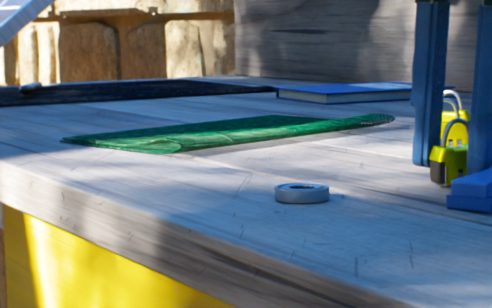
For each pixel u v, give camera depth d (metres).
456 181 0.531
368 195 0.583
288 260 0.431
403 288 0.382
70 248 0.693
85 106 1.227
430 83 0.599
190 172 0.683
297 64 1.692
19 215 0.779
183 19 2.181
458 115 0.756
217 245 0.478
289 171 0.678
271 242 0.465
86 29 2.595
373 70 1.523
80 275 0.682
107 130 0.951
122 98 1.308
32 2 2.088
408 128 0.931
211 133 0.891
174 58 2.194
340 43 1.587
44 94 1.409
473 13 1.335
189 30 2.136
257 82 1.648
